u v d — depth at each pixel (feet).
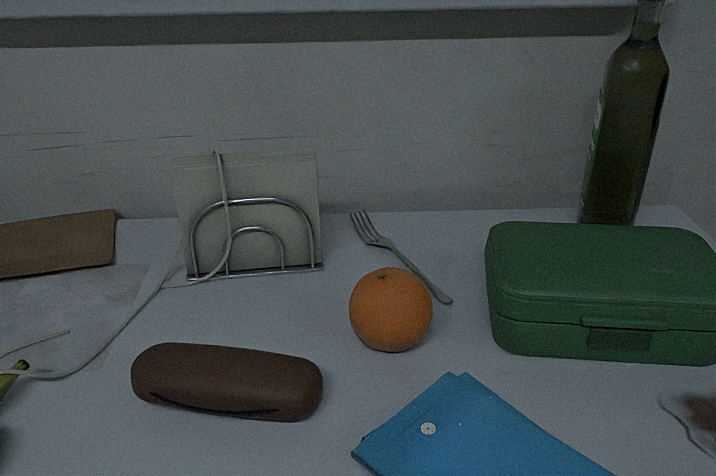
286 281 2.169
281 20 2.322
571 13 2.341
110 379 1.746
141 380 1.584
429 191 2.695
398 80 2.448
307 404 1.545
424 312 1.744
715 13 2.357
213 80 2.426
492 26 2.356
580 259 1.807
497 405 1.509
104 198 2.665
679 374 1.731
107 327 1.953
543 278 1.723
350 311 1.797
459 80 2.456
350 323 1.955
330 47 2.377
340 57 2.397
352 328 1.932
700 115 2.559
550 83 2.473
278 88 2.450
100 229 2.496
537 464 1.360
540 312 1.696
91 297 2.099
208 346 1.683
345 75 2.432
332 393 1.685
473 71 2.440
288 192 2.085
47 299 2.092
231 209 2.087
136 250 2.371
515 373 1.744
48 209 2.683
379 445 1.434
